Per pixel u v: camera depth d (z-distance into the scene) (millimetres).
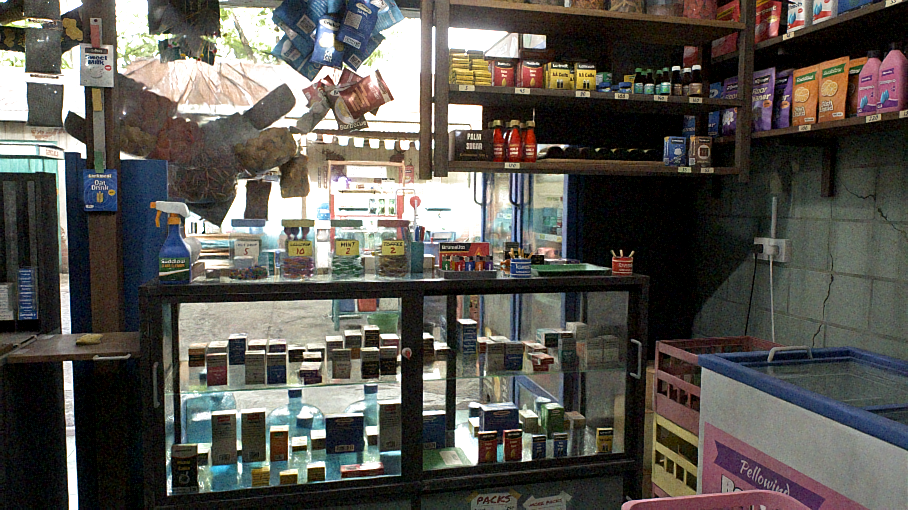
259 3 3631
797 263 2404
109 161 2030
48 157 10437
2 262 2021
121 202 2115
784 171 2466
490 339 2396
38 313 1977
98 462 2090
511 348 2080
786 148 2452
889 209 2027
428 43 2184
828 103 1964
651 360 2764
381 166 7011
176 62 13421
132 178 2137
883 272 2051
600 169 2107
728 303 2791
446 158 1985
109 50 2000
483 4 1975
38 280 1981
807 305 2359
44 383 1954
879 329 2066
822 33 2006
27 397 1828
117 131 2073
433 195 12843
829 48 2191
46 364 1971
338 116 2692
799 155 2389
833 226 2241
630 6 2198
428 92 2197
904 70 1731
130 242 2151
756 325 2621
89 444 2168
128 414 2190
